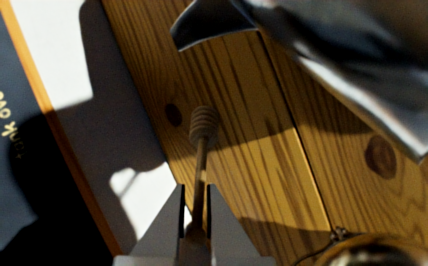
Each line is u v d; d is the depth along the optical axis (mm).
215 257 160
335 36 162
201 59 338
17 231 260
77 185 309
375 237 258
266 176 345
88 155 334
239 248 170
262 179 349
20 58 292
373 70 154
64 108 325
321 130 302
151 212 376
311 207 331
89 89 350
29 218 269
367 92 164
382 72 151
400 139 165
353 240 264
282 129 320
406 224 289
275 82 309
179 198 209
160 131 394
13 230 258
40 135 292
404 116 153
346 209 313
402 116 154
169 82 366
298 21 176
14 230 258
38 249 269
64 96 328
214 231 182
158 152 402
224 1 227
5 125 271
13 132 275
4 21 286
